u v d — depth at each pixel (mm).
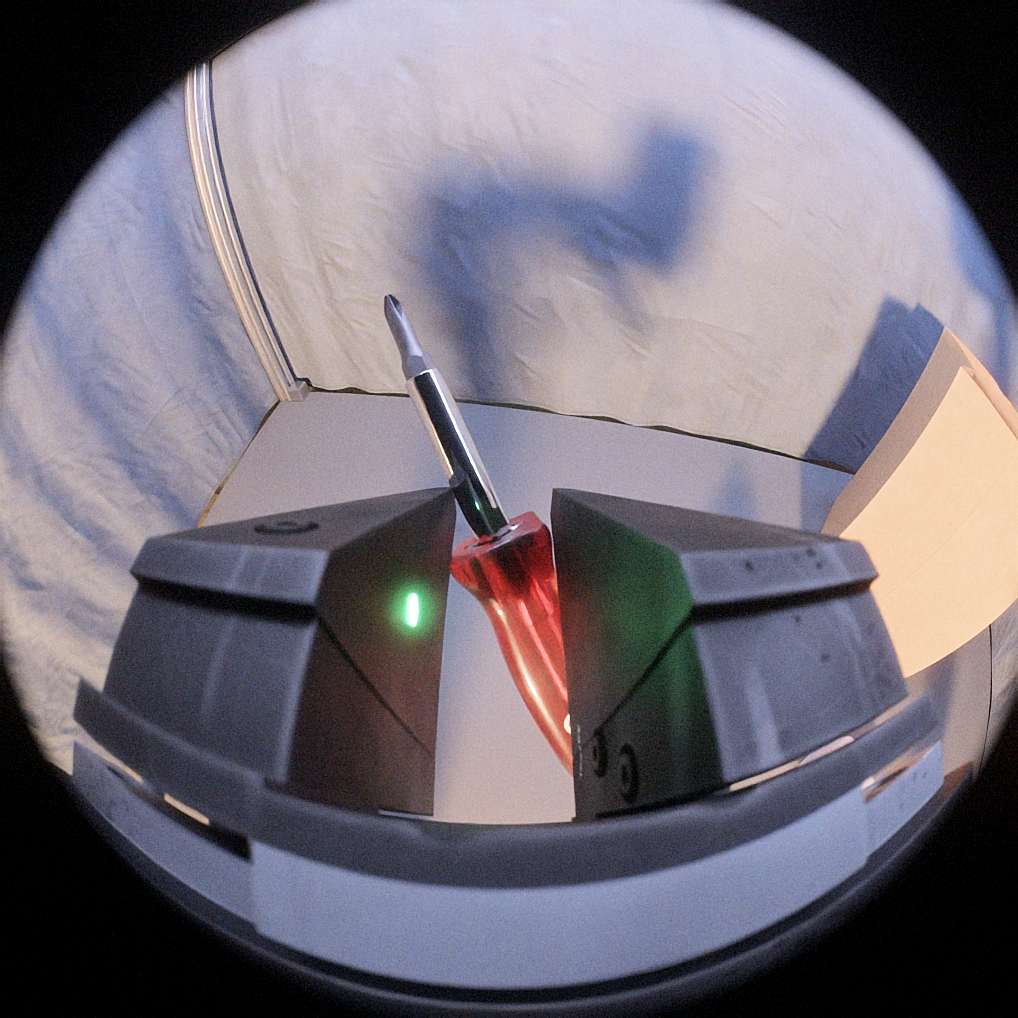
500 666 396
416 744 59
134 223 215
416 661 63
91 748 193
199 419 475
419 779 58
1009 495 127
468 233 396
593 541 65
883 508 286
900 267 239
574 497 87
